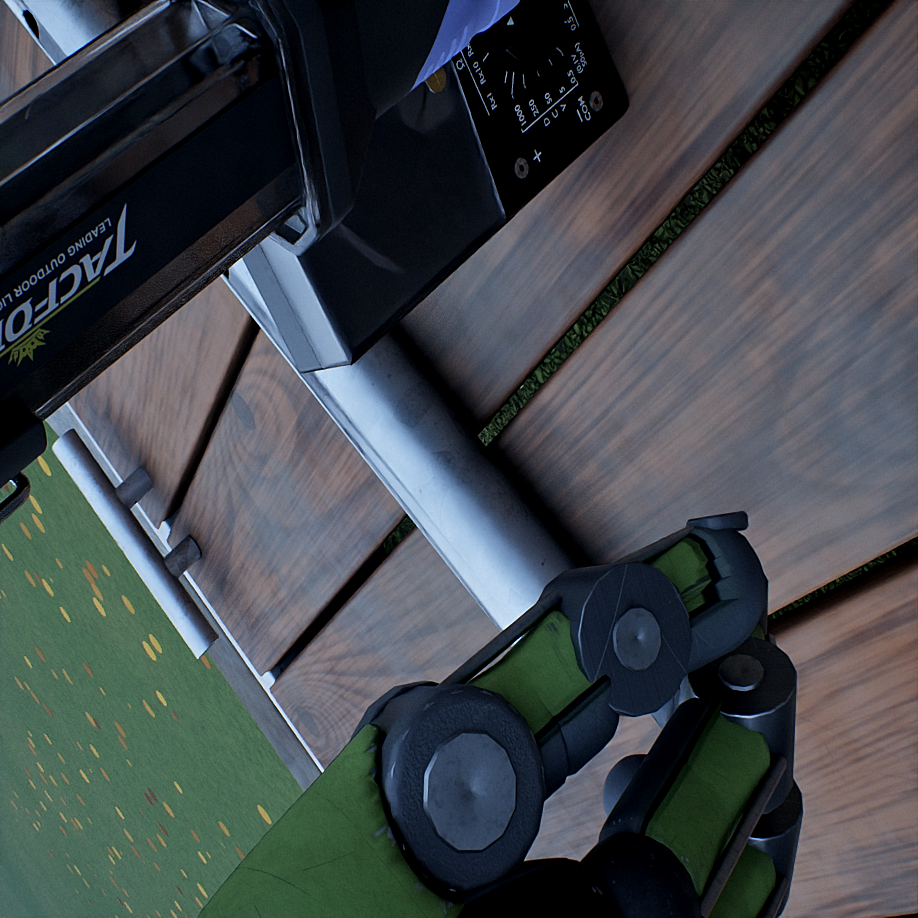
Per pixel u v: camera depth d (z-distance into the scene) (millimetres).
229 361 874
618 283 1443
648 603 195
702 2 451
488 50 464
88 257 284
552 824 865
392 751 179
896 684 552
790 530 553
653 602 196
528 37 466
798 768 633
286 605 1020
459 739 181
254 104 303
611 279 563
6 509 291
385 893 172
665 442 584
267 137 309
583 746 192
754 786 206
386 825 176
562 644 194
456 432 674
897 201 434
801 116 445
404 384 675
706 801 198
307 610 993
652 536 626
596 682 191
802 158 453
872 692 565
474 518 663
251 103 302
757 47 444
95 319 291
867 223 447
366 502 830
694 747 203
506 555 660
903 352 463
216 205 305
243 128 303
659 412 576
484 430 1791
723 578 201
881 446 492
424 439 669
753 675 212
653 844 189
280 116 310
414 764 179
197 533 1085
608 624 193
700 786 200
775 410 524
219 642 2113
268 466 912
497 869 182
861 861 633
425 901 174
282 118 310
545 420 642
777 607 586
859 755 594
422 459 668
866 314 466
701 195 1291
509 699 190
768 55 443
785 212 470
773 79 447
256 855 180
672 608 197
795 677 212
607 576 193
